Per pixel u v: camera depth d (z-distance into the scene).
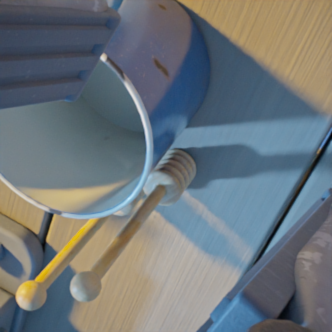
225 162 0.333
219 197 0.345
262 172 0.327
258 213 0.340
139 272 0.393
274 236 0.347
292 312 0.056
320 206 0.076
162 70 0.260
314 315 0.054
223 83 0.312
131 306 0.409
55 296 0.432
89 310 0.426
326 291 0.058
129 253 0.388
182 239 0.368
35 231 0.409
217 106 0.319
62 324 0.443
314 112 0.302
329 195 0.080
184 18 0.293
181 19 0.290
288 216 0.335
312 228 0.069
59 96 0.095
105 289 0.411
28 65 0.082
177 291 0.388
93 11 0.088
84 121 0.332
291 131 0.311
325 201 0.078
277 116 0.310
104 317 0.424
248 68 0.304
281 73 0.299
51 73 0.089
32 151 0.300
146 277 0.392
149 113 0.244
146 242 0.379
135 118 0.335
